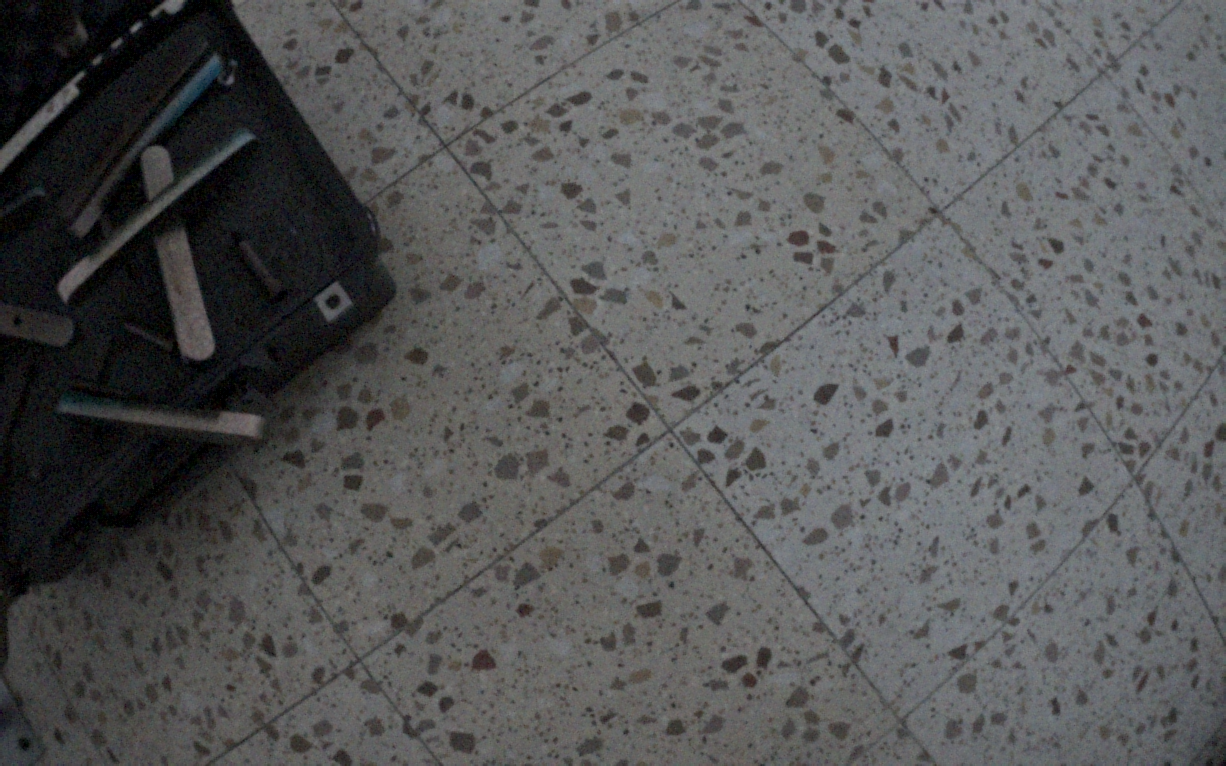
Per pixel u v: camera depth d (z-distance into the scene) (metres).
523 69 0.650
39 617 0.546
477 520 0.573
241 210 0.495
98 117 0.515
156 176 0.482
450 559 0.567
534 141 0.635
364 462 0.581
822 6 0.668
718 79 0.649
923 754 0.533
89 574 0.557
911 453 0.583
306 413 0.588
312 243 0.490
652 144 0.635
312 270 0.486
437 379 0.594
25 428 0.462
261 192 0.498
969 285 0.612
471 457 0.582
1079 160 0.639
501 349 0.599
